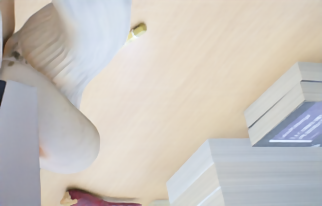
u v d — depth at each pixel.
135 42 0.587
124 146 0.785
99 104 0.680
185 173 0.862
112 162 0.823
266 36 0.615
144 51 0.603
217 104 0.726
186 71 0.649
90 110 0.688
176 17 0.562
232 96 0.714
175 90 0.680
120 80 0.643
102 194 0.919
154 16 0.556
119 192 0.924
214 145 0.804
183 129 0.770
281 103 0.688
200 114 0.741
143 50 0.601
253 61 0.653
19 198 0.121
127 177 0.877
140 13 0.548
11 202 0.120
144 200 0.972
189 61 0.632
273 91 0.702
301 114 0.678
